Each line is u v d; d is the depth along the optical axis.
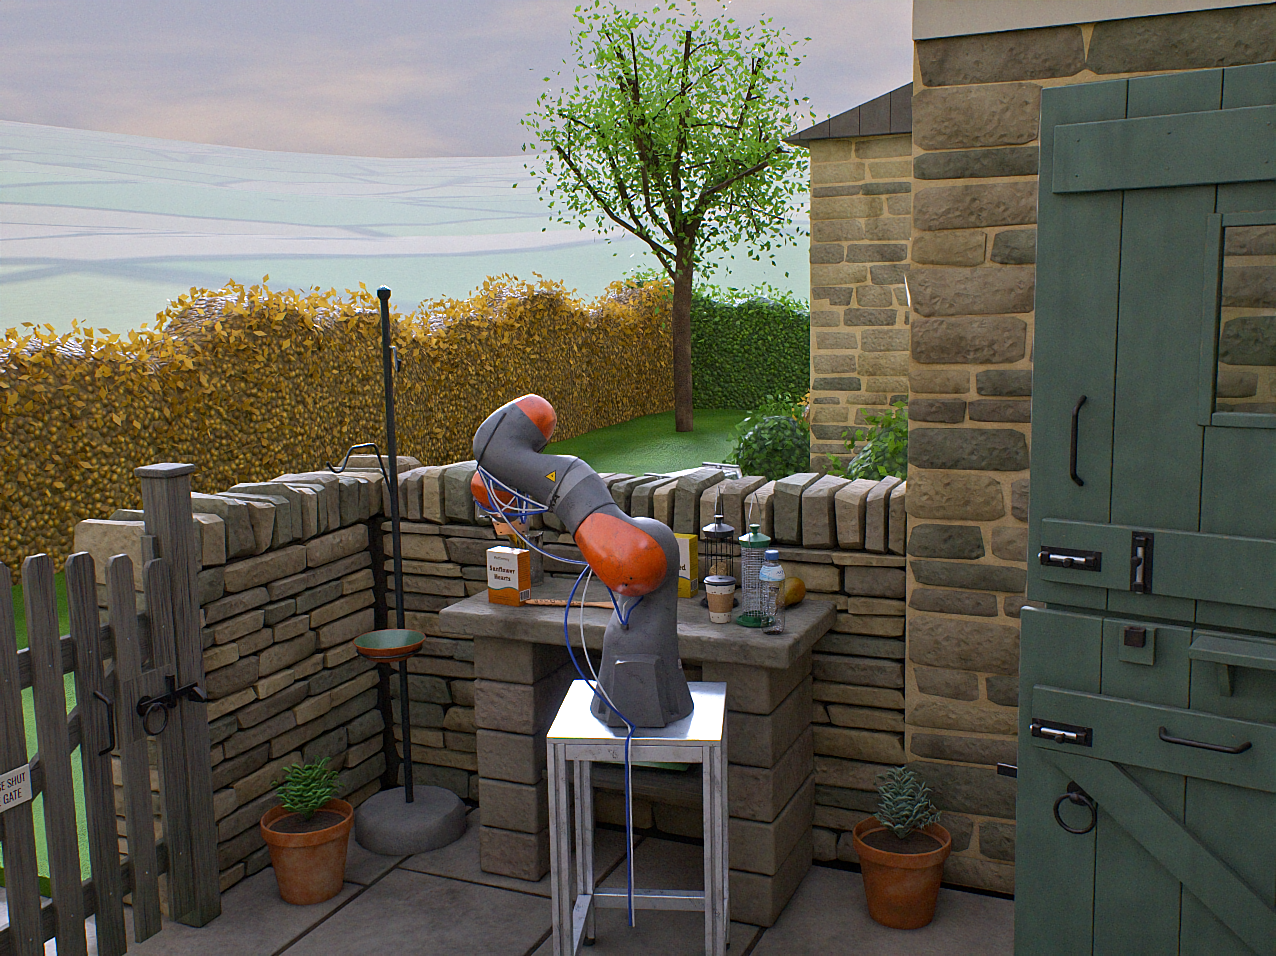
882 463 6.592
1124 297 2.293
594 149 13.410
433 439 11.011
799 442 8.772
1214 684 2.273
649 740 2.757
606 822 3.959
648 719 2.814
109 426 7.708
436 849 3.805
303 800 3.496
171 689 3.215
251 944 3.288
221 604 3.496
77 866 2.994
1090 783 2.406
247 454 8.801
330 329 9.684
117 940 3.116
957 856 3.503
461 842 3.848
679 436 13.113
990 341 3.253
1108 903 2.439
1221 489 2.240
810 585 3.557
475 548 3.985
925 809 3.523
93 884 3.058
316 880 3.468
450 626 3.483
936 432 3.344
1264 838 2.262
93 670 3.007
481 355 11.662
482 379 11.634
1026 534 3.293
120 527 3.276
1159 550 2.295
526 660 3.481
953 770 3.463
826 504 3.499
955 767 3.462
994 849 3.451
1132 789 2.362
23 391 7.204
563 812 2.805
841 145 7.226
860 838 3.383
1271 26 2.905
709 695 3.029
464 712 4.098
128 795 3.128
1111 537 2.343
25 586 2.836
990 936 3.245
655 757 2.764
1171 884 2.366
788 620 3.312
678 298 13.240
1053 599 2.447
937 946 3.201
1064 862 2.477
